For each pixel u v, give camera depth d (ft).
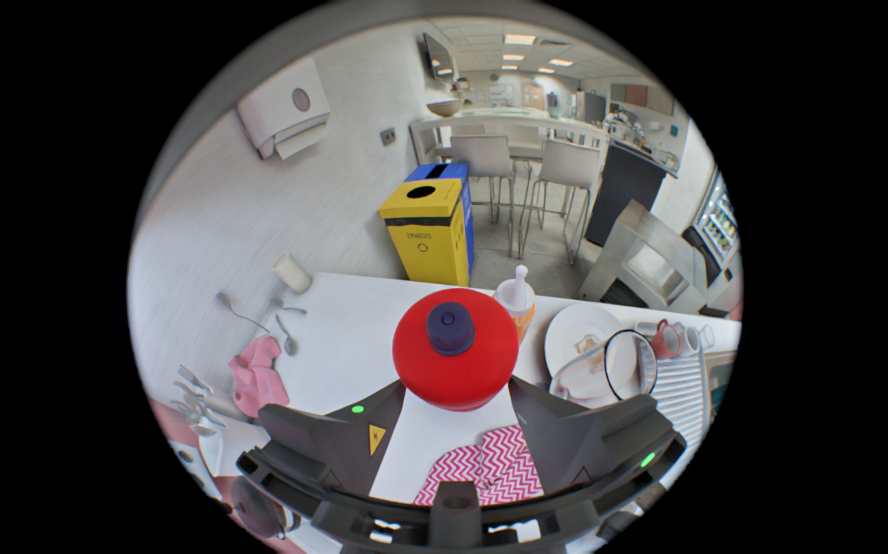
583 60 3.702
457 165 3.266
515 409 0.296
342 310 1.386
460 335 0.247
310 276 1.738
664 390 0.503
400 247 3.224
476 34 3.602
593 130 2.231
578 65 4.871
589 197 3.185
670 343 0.566
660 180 2.030
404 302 1.328
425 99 3.991
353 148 2.298
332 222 2.313
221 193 0.850
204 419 0.423
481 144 3.006
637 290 2.304
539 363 0.914
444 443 0.761
